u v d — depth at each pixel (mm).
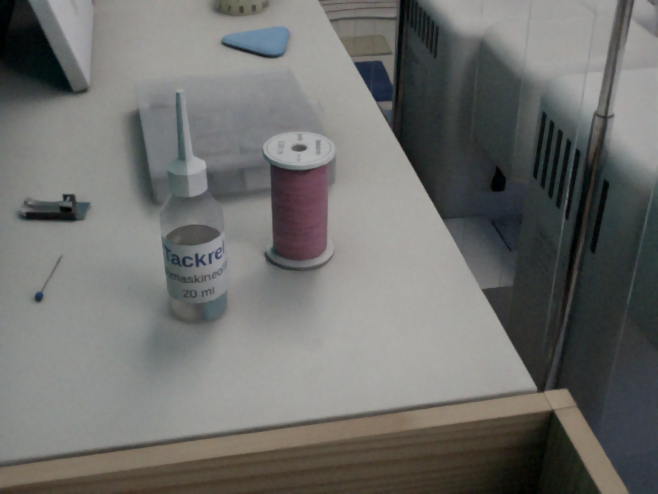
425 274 429
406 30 811
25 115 568
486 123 710
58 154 525
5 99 588
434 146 769
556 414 312
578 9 723
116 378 367
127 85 607
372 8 1530
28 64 636
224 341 387
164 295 414
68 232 457
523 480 333
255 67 633
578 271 514
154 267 432
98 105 581
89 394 359
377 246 448
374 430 305
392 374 370
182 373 370
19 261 435
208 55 651
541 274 572
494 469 326
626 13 430
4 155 524
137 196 486
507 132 669
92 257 438
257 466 301
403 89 844
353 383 366
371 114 572
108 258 438
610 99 456
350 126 558
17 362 375
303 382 366
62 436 340
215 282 388
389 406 355
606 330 508
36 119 563
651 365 526
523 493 337
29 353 379
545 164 547
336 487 315
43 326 394
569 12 719
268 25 702
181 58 646
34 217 466
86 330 392
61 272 428
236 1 714
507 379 368
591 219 495
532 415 314
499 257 740
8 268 430
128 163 517
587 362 527
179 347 383
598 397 536
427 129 784
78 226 461
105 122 560
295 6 739
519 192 792
